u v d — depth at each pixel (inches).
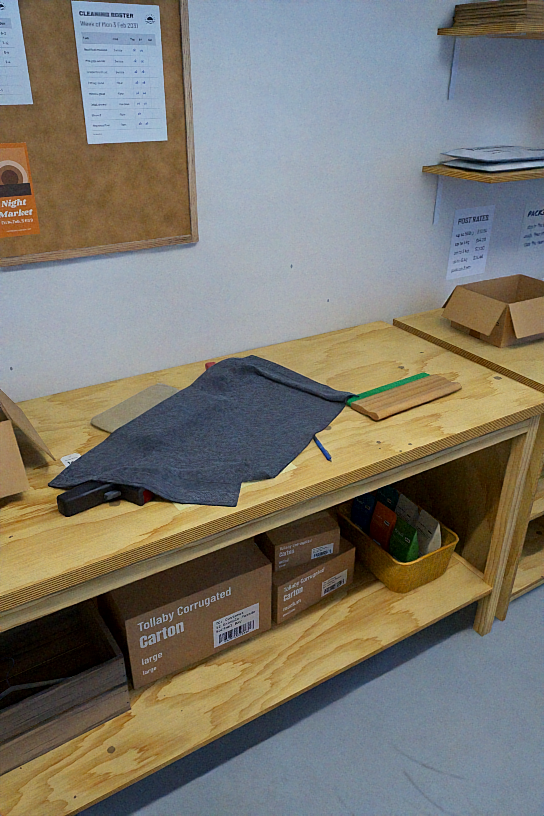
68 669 70.04
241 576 69.45
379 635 74.96
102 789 58.72
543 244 104.83
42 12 55.68
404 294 92.95
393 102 78.81
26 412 66.63
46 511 51.69
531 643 85.05
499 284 91.01
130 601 65.83
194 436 62.14
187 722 64.81
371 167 80.98
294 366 77.41
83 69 59.02
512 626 87.64
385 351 81.72
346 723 74.45
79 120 60.66
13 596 43.88
